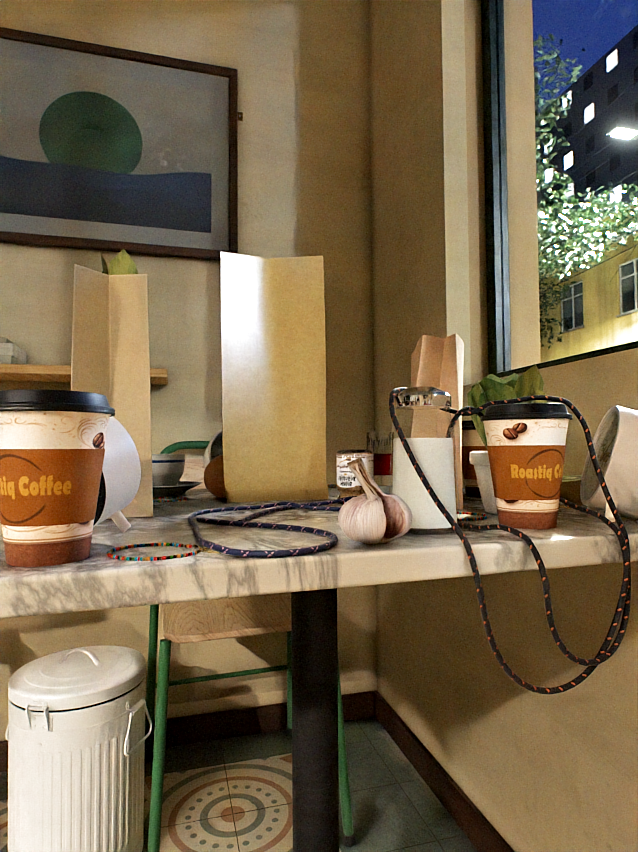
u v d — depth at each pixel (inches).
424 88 53.39
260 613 46.65
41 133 57.17
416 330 54.98
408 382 56.79
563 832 34.25
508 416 19.73
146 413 24.39
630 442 20.49
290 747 58.10
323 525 21.21
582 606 32.73
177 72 61.25
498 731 41.05
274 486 30.61
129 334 24.59
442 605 49.56
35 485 13.90
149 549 16.43
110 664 42.38
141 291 24.71
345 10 67.58
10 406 13.63
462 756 46.09
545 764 35.91
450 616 48.14
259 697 61.43
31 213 56.61
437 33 50.81
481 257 50.16
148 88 60.31
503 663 16.52
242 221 63.05
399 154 59.21
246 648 61.26
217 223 61.79
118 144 59.21
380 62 64.68
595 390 31.77
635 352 29.05
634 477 20.37
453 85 50.08
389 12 62.05
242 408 29.59
